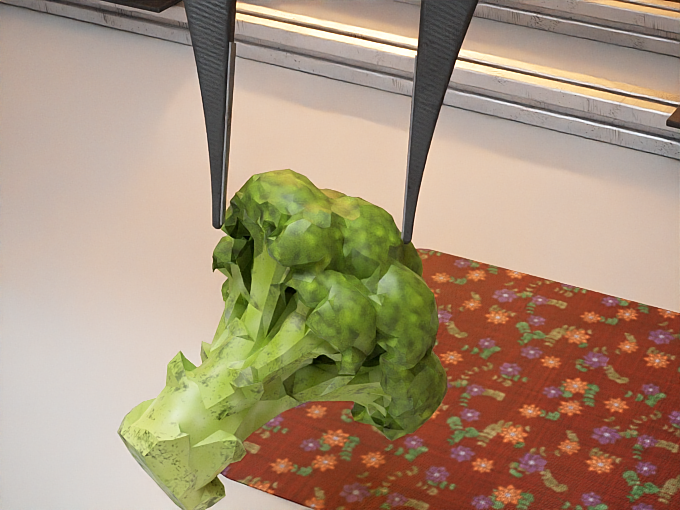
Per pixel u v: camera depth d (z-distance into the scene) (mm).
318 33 1248
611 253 984
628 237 1002
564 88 1133
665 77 1241
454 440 807
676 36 1274
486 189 1070
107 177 1104
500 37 1330
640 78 1240
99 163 1126
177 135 1166
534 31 1341
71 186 1093
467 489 770
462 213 1039
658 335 893
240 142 1151
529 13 1341
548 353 879
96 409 844
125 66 1295
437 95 619
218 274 974
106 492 778
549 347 885
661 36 1282
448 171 1097
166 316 930
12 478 790
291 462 794
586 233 1009
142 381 868
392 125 1171
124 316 931
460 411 831
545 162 1106
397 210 1045
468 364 871
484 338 895
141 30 1356
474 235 1011
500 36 1332
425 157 625
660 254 981
